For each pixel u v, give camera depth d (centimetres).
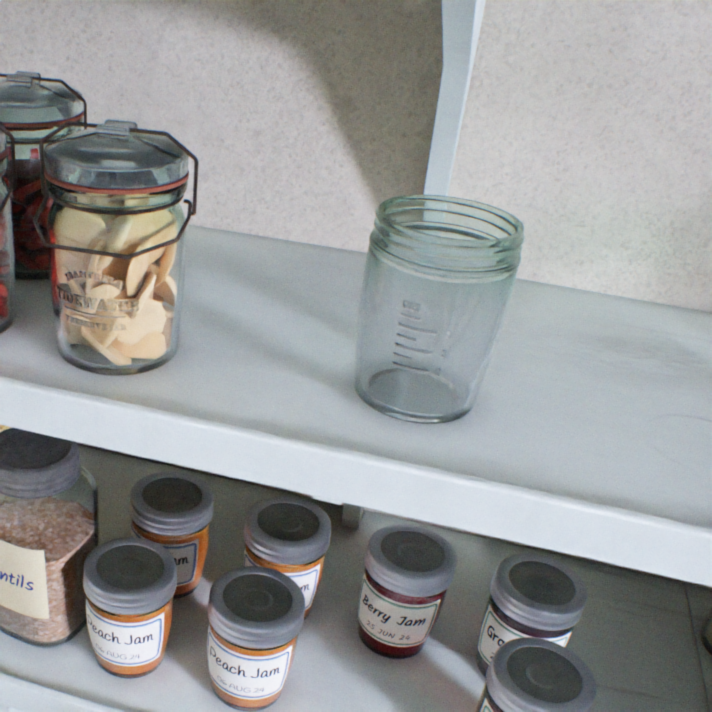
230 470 49.8
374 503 47.7
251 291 67.8
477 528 46.4
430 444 50.2
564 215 69.2
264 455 48.4
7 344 58.6
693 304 69.4
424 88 67.5
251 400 53.6
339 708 69.2
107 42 73.7
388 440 50.4
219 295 66.9
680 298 69.5
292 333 61.8
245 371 56.7
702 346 63.5
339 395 54.6
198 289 67.7
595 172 66.6
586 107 64.3
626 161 65.4
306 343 60.5
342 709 69.1
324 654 74.0
